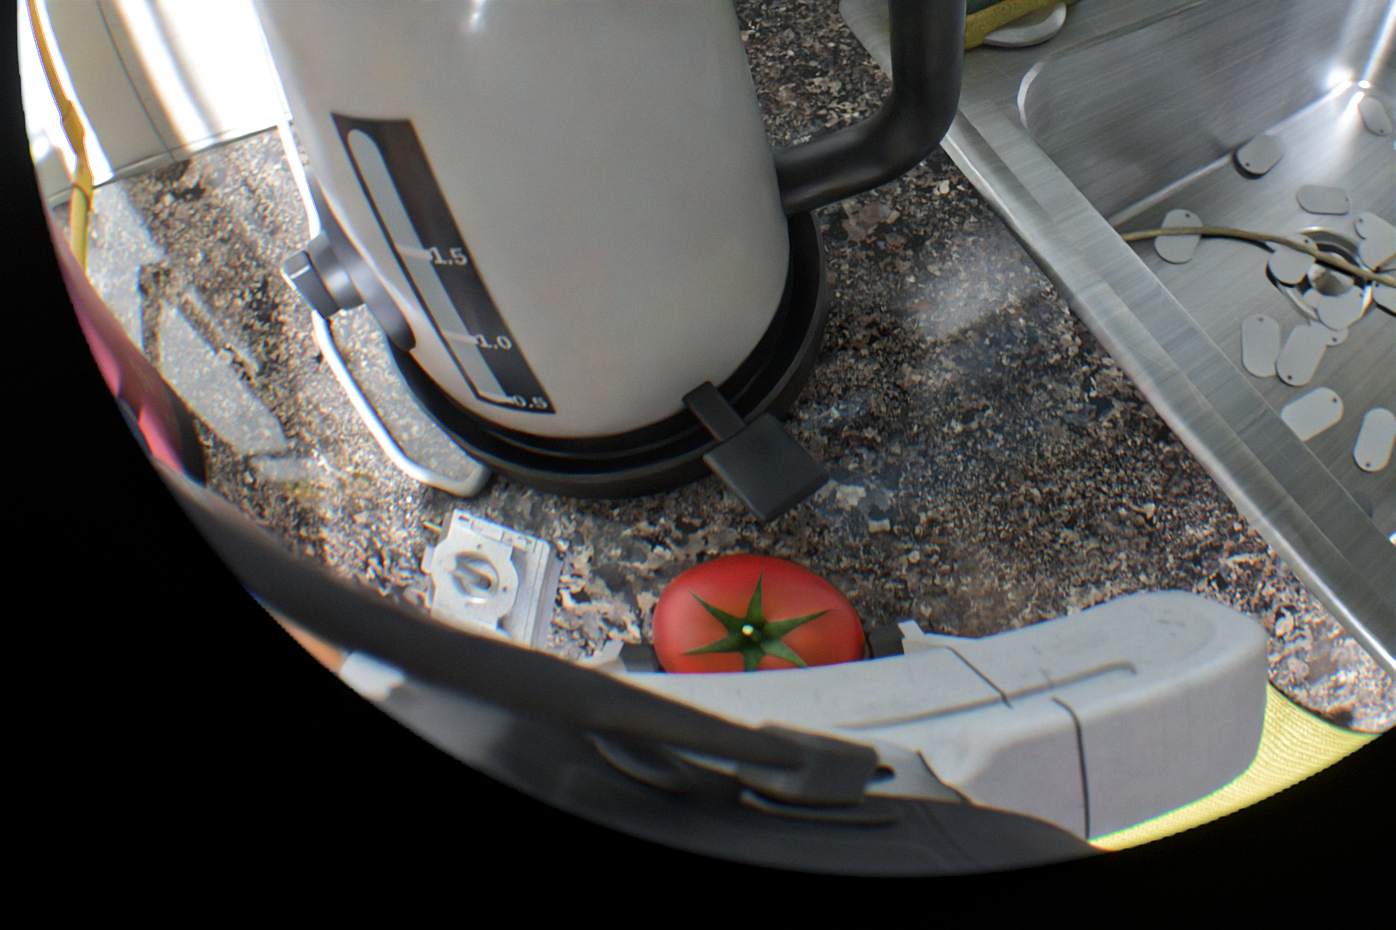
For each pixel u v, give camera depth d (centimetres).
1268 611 17.6
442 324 16.9
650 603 18.3
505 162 14.8
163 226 25.2
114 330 12.9
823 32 41.9
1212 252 50.7
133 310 19.9
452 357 17.8
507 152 14.8
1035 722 7.6
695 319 20.4
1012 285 29.7
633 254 17.9
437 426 20.4
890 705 10.3
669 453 21.3
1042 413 25.1
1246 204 54.2
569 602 17.7
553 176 15.6
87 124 24.0
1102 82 44.1
